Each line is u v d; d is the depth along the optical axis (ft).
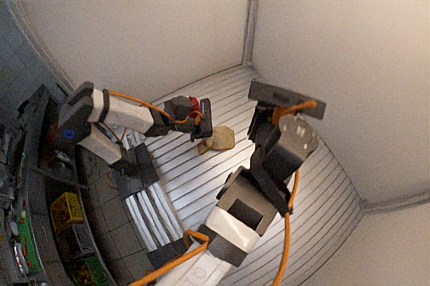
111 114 0.973
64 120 0.670
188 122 1.643
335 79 1.459
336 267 1.125
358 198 1.734
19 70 1.710
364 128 1.353
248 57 2.753
